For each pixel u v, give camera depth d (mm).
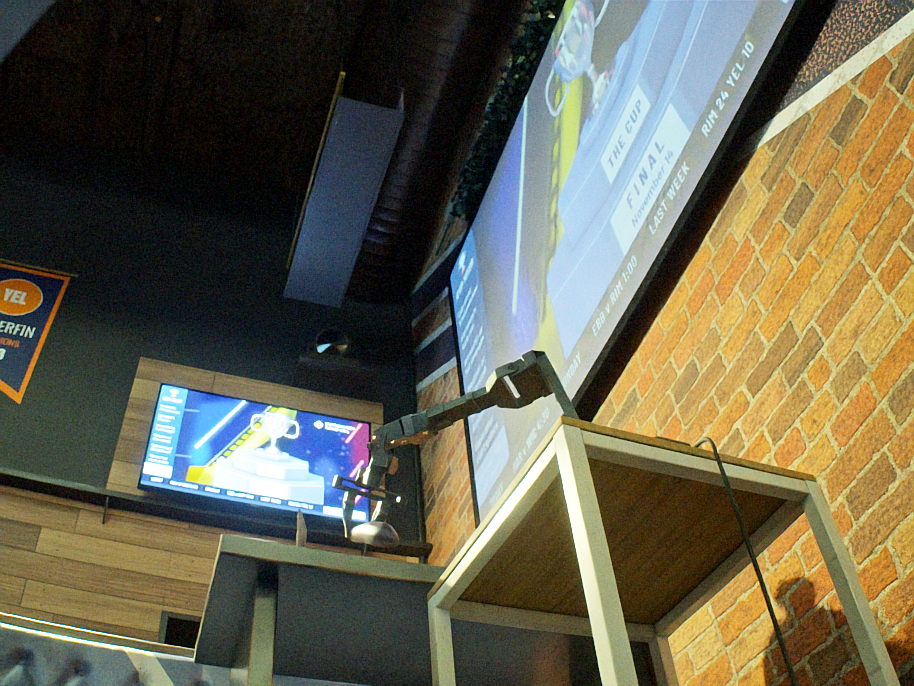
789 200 1887
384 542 1496
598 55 3045
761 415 1841
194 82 5613
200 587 3572
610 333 2533
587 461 1060
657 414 2299
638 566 1339
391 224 5076
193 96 5681
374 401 4817
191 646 3576
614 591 911
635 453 1111
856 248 1627
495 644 1554
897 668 1267
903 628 1282
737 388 1956
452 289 4379
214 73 5580
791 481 1200
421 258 5535
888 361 1478
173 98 5680
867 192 1618
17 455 3780
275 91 5696
